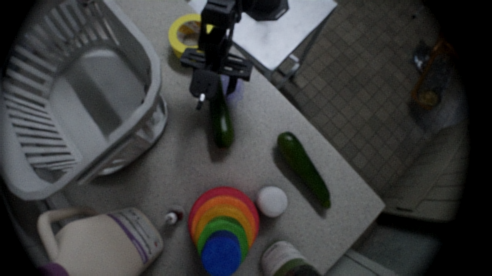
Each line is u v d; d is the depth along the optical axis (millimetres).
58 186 275
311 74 1546
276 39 808
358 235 471
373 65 1575
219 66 392
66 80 543
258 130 523
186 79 550
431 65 1323
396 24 1676
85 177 293
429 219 859
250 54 796
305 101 1499
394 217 1251
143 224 430
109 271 258
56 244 240
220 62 391
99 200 481
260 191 459
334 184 497
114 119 520
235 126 525
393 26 1669
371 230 1310
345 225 476
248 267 455
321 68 1559
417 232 991
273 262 361
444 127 1475
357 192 493
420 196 1015
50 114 502
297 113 534
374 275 358
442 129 1429
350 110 1490
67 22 459
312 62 1568
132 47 405
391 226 1203
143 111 301
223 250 246
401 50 1616
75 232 265
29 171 329
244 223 342
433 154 1274
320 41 1611
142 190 488
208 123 525
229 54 442
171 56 565
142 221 436
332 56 1583
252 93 544
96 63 555
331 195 491
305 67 1558
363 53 1597
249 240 337
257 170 502
